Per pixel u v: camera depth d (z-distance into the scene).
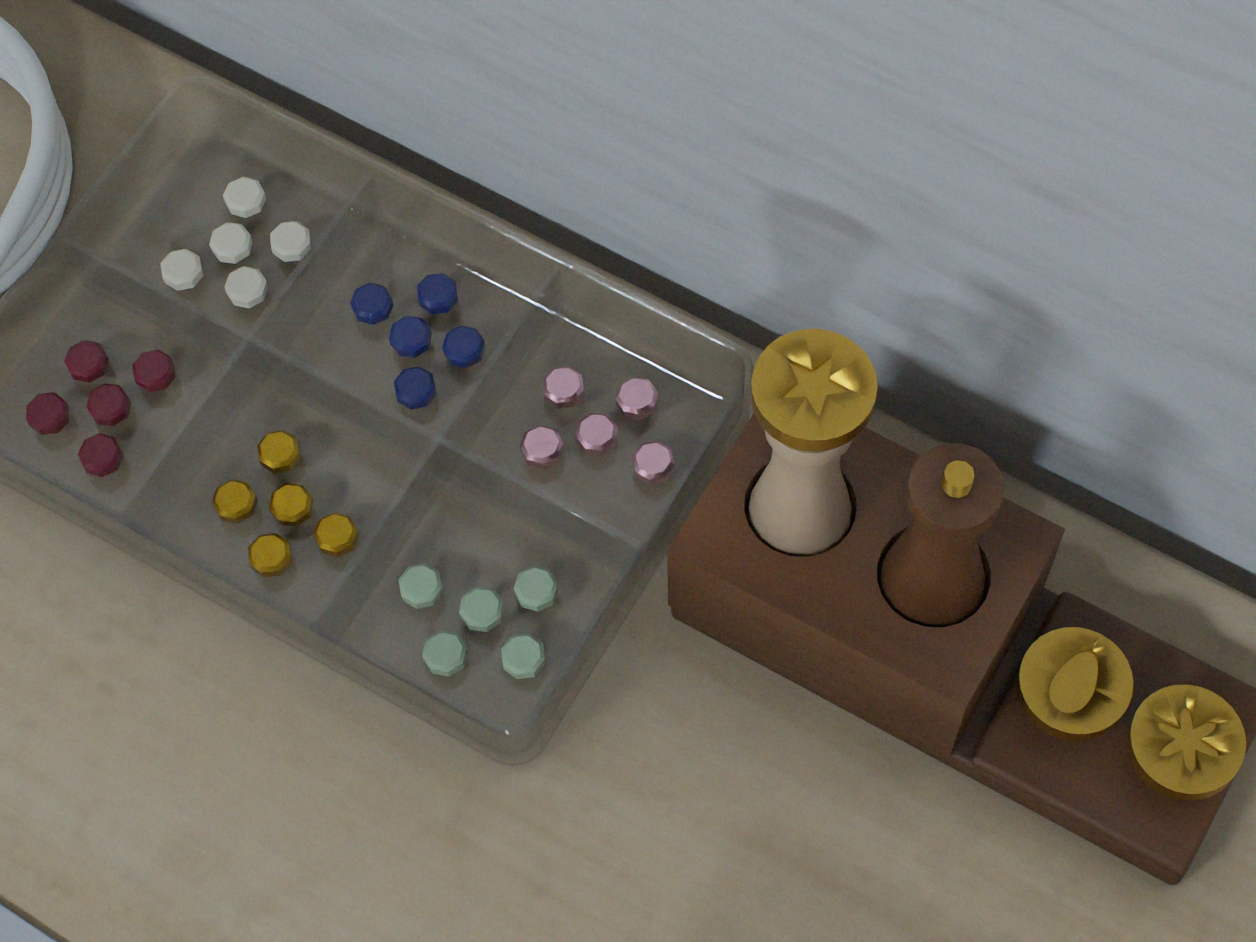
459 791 0.540
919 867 0.532
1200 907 0.528
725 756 0.543
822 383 0.474
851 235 0.541
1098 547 0.564
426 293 0.585
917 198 0.513
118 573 0.563
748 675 0.551
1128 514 0.581
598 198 0.591
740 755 0.543
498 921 0.527
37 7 0.633
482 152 0.604
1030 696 0.523
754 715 0.547
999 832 0.535
